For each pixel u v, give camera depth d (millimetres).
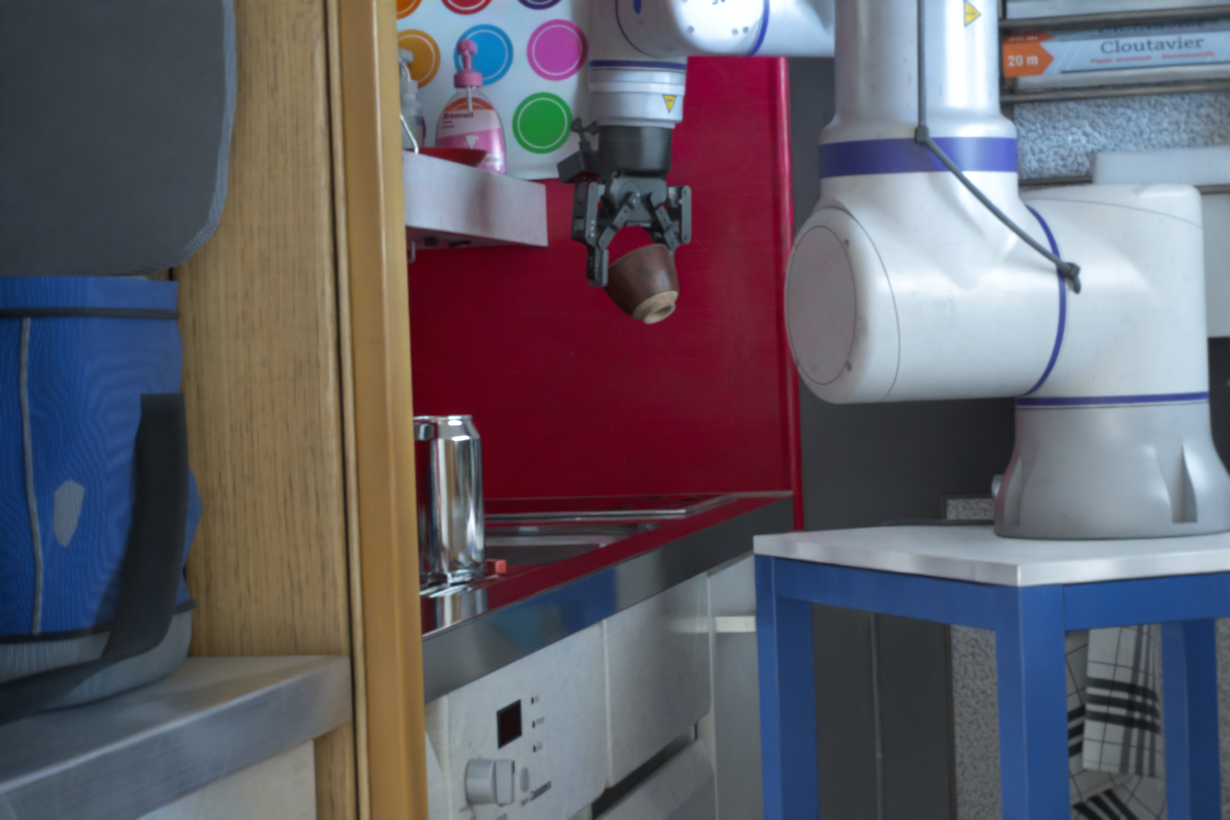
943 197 1979
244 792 1306
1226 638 2826
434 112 2921
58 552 1198
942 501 2883
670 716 2269
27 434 1188
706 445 2929
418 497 1958
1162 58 2730
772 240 2906
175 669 1369
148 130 1386
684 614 2347
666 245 2640
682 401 2934
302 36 1418
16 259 1387
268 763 1341
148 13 1401
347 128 1413
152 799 1137
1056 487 2054
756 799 2692
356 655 1421
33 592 1185
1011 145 2017
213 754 1209
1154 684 2661
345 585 1424
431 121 2921
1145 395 2047
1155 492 2032
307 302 1422
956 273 1984
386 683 1418
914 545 2058
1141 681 2648
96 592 1216
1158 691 2844
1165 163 2730
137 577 1227
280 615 1430
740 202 2913
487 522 2577
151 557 1236
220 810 1274
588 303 2955
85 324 1207
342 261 1417
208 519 1438
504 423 2980
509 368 2977
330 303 1420
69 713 1202
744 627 2489
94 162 1389
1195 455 2062
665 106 2571
